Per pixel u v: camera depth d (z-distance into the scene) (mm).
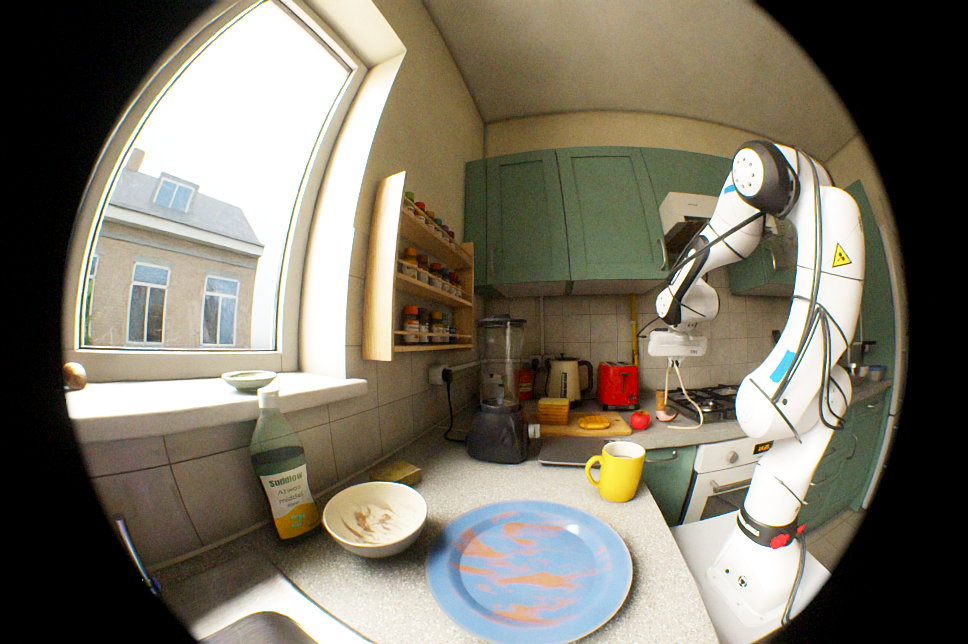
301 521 212
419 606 151
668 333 617
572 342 1248
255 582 100
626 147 879
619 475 332
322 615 101
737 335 938
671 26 385
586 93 1092
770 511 130
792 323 157
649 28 463
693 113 944
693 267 377
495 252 1053
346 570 181
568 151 968
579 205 956
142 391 108
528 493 400
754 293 861
